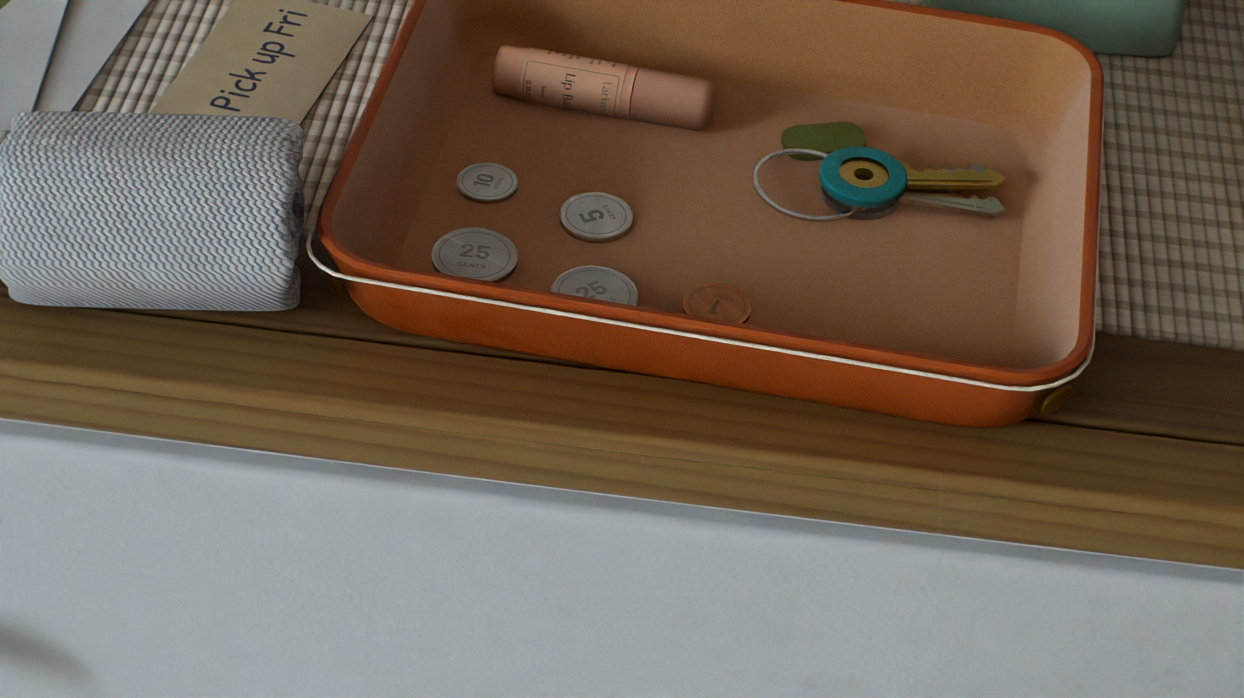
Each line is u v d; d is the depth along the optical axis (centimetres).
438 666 71.0
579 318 61.1
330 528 67.2
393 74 67.9
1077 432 63.1
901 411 62.2
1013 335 65.3
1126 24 75.5
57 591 70.5
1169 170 72.2
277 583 69.1
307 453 63.6
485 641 69.9
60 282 61.7
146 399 62.9
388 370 63.1
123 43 73.5
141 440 66.5
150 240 61.1
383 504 66.3
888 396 61.7
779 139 71.3
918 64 72.8
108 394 62.9
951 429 62.9
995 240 68.4
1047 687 68.7
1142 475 62.1
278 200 61.3
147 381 62.4
